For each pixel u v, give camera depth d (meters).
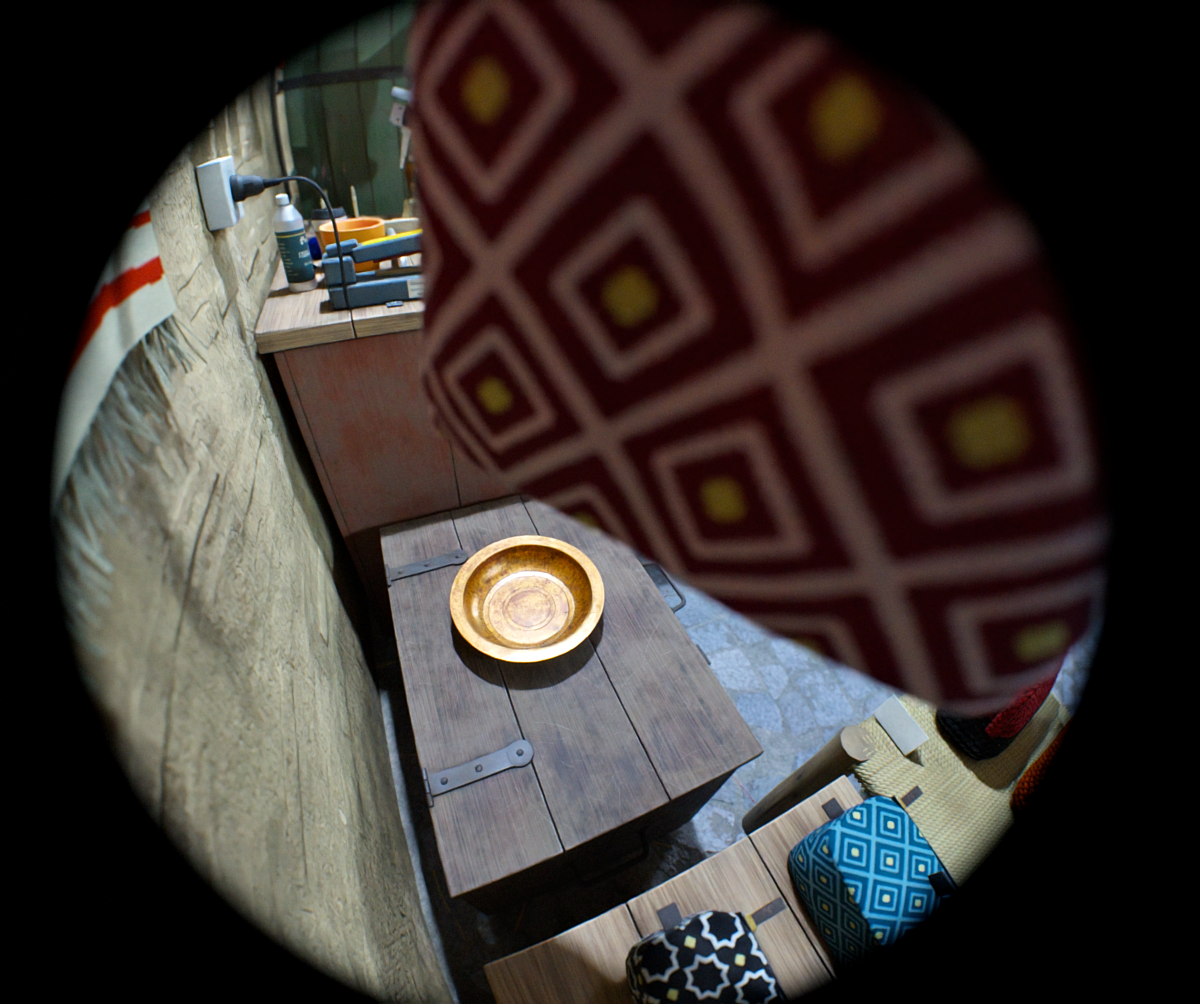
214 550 0.390
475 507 0.927
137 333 0.283
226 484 0.451
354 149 1.199
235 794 0.303
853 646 0.160
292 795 0.395
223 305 0.536
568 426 0.190
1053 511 0.097
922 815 0.510
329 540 0.918
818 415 0.119
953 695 0.148
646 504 0.190
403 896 0.657
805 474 0.130
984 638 0.128
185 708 0.276
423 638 0.704
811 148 0.094
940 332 0.092
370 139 1.198
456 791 0.547
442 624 0.724
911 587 0.133
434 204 0.158
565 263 0.147
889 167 0.081
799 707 1.080
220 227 0.507
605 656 0.699
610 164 0.124
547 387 0.184
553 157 0.127
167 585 0.293
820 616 0.159
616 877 0.810
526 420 0.202
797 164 0.098
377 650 1.137
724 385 0.141
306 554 0.721
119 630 0.225
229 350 0.540
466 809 0.533
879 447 0.114
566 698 0.647
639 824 0.632
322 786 0.482
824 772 0.621
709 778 0.574
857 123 0.081
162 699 0.249
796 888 0.455
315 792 0.454
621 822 0.532
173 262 0.398
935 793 0.528
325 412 0.742
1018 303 0.080
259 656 0.427
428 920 0.736
